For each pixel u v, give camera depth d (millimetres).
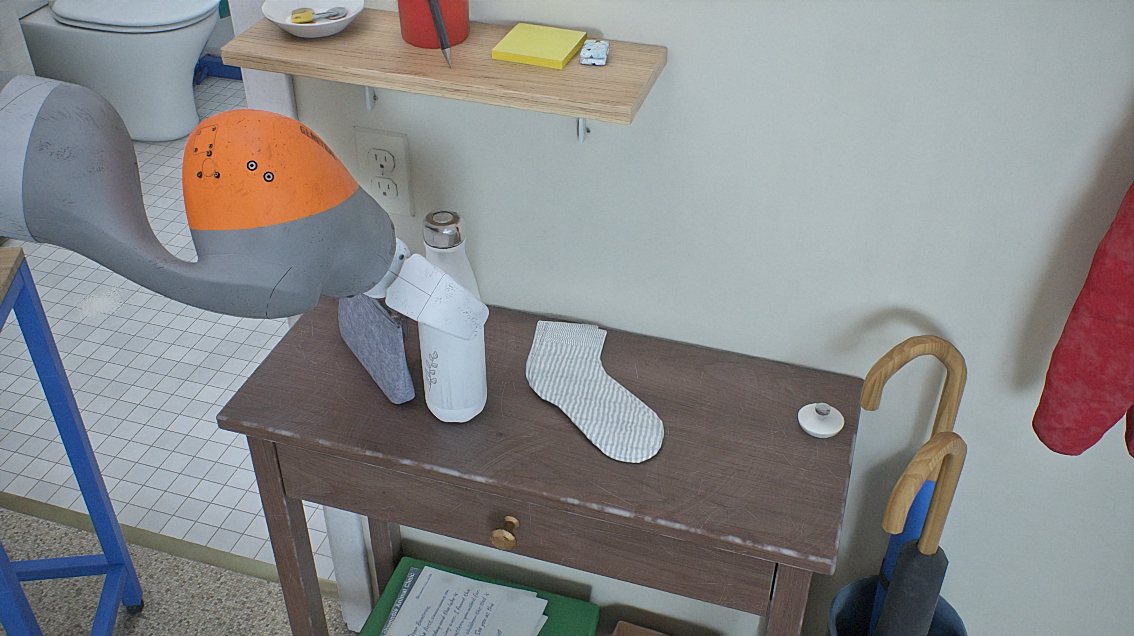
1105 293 1049
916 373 1293
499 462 1200
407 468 1207
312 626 1494
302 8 1204
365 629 1614
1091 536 1352
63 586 2039
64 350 2590
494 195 1331
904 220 1184
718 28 1124
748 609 1202
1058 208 1124
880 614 1308
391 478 1260
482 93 1079
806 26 1095
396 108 1302
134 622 1976
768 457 1208
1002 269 1182
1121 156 1074
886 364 1186
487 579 1688
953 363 1200
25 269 1558
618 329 1392
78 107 880
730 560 1166
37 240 913
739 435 1236
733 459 1205
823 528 1126
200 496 2221
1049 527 1364
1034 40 1036
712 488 1171
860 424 1362
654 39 1152
